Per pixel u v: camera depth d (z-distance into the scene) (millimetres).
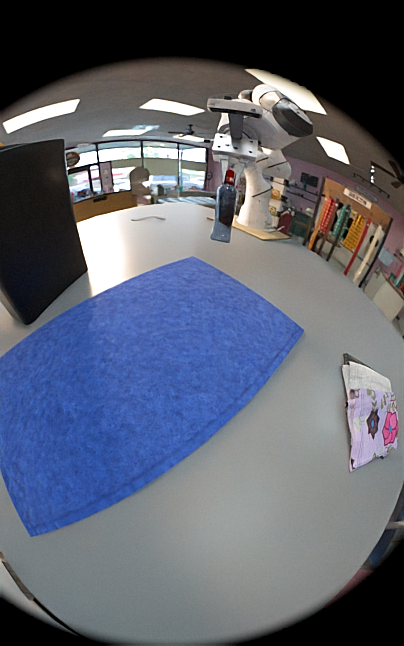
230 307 262
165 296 275
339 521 68
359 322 274
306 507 100
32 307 242
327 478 114
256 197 459
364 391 143
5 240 134
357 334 248
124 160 3192
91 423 163
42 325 251
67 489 119
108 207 3267
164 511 118
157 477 135
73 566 61
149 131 2028
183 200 1859
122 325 239
